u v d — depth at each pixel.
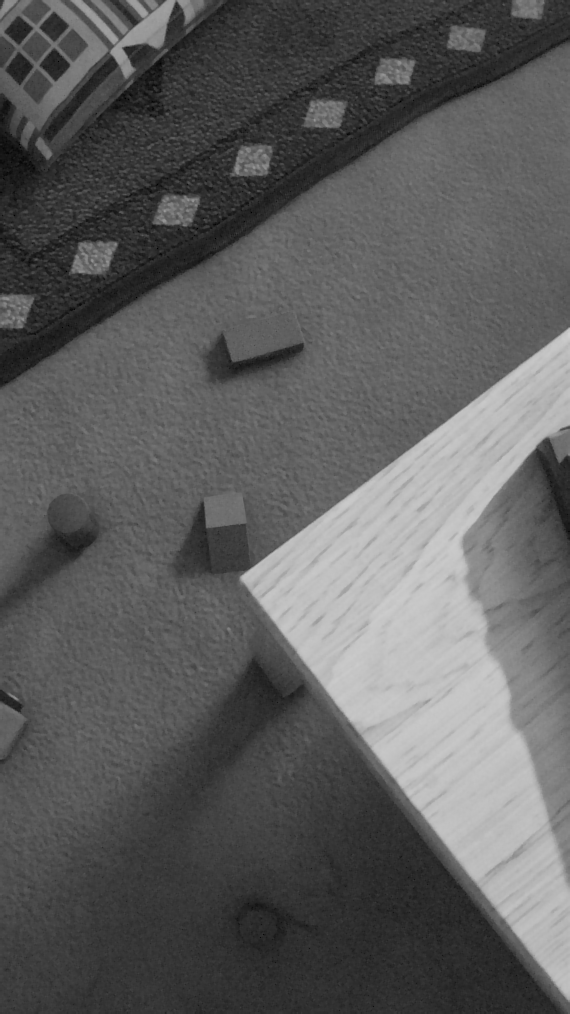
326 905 0.856
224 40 1.016
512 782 0.451
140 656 0.896
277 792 0.875
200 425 0.938
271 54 1.013
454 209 0.987
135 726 0.884
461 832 0.447
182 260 0.959
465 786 0.451
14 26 0.890
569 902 0.441
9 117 0.909
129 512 0.921
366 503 0.475
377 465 0.934
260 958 0.846
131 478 0.927
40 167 0.920
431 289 0.969
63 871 0.858
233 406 0.942
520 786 0.451
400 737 0.455
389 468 0.480
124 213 0.969
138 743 0.881
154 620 0.903
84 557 0.912
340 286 0.967
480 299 0.968
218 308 0.961
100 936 0.847
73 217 0.969
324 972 0.844
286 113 0.995
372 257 0.974
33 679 0.890
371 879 0.861
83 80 0.907
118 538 0.916
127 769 0.877
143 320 0.957
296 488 0.928
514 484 0.478
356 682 0.459
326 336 0.957
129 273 0.955
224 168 0.980
